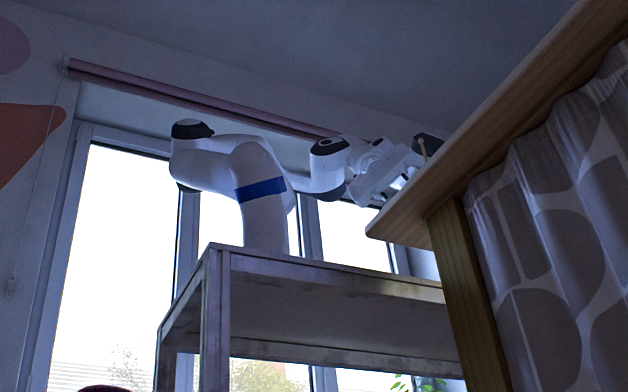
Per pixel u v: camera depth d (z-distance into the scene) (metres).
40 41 2.705
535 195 0.973
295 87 3.336
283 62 3.306
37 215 2.208
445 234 1.166
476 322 1.036
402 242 1.324
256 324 1.349
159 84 2.785
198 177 1.537
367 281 1.195
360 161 1.608
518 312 0.954
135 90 2.748
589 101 0.921
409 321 1.399
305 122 3.198
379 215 1.252
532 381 0.901
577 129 0.914
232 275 1.087
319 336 1.429
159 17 3.025
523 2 3.379
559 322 0.904
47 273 2.362
